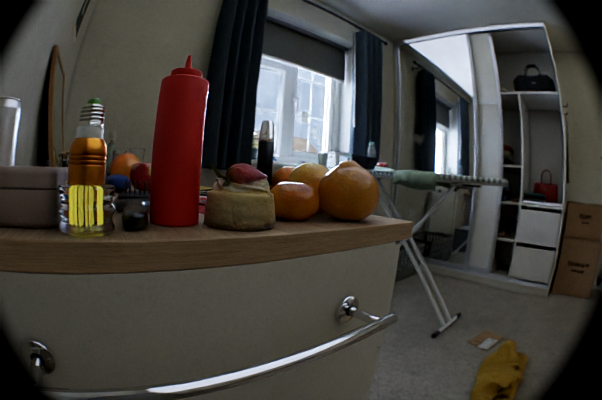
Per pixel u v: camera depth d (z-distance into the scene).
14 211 0.168
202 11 1.638
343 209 0.400
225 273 0.265
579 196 1.784
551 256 1.665
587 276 1.363
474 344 1.187
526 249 1.876
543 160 2.126
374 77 2.493
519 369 0.820
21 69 0.374
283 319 0.310
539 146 2.157
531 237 1.847
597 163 1.584
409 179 1.537
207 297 0.255
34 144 0.639
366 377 0.435
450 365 1.048
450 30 2.301
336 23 2.362
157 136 0.283
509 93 1.984
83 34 1.160
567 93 1.808
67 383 0.160
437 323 1.513
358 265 0.378
